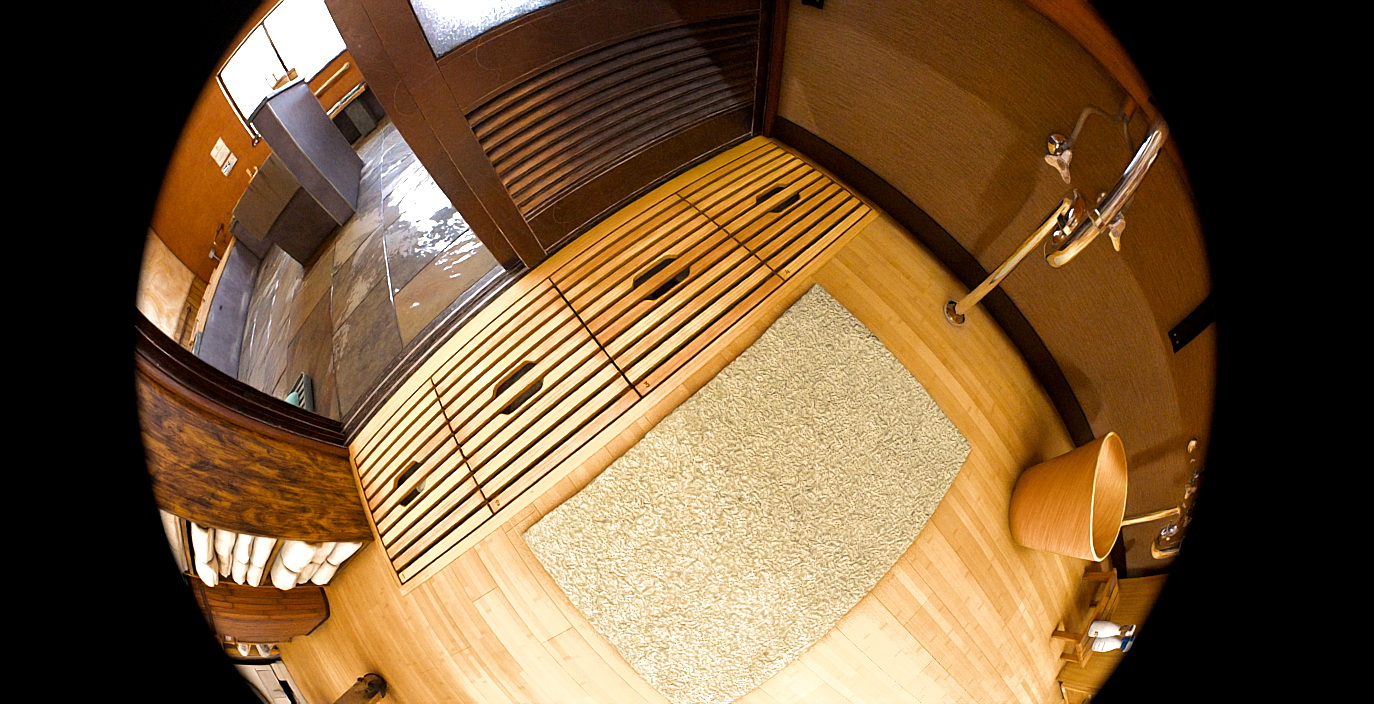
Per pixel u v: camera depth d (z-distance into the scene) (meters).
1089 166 0.186
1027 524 0.373
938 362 0.607
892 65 0.447
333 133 0.978
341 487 0.527
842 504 0.520
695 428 0.594
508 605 0.489
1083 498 0.226
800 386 0.610
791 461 0.560
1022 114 0.270
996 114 0.326
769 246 0.745
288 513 0.304
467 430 0.633
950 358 0.607
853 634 0.422
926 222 0.675
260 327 0.952
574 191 0.685
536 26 0.333
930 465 0.522
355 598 0.455
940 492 0.492
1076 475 0.270
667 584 0.495
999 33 0.179
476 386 0.670
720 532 0.523
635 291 0.724
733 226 0.774
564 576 0.501
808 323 0.654
